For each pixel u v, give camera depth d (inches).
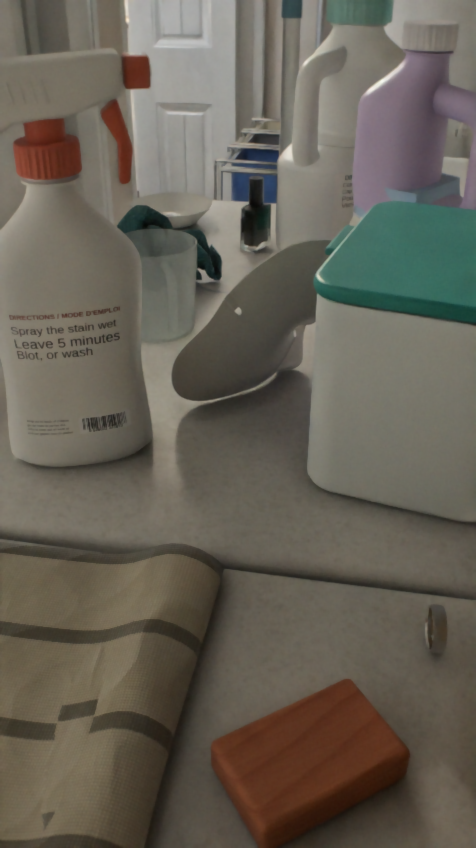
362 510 18.30
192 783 12.32
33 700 13.42
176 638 14.11
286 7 37.36
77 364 18.21
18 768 12.25
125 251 17.46
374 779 11.77
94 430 19.21
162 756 12.29
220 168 72.12
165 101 95.26
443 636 14.07
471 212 20.33
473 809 11.92
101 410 19.00
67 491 18.90
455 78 72.87
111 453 19.70
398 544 17.27
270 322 20.12
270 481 19.27
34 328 17.51
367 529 17.71
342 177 30.47
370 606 15.66
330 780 11.57
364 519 18.02
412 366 16.21
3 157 41.16
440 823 11.73
